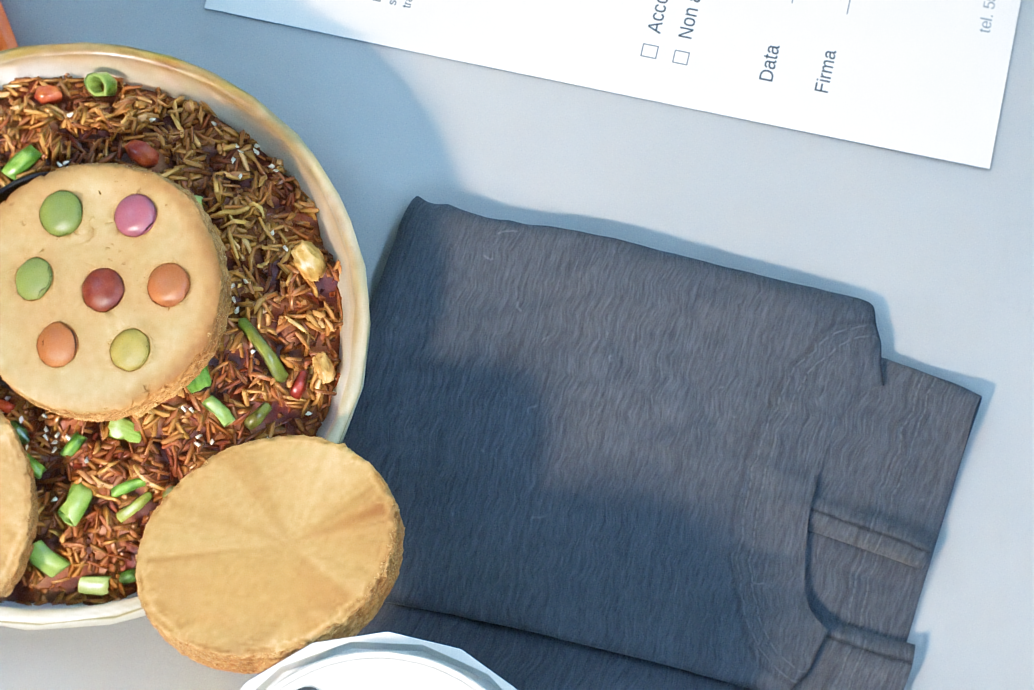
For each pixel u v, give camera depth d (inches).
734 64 42.14
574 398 40.01
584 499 39.60
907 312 40.86
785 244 41.22
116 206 37.31
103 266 37.18
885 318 40.84
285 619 35.58
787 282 40.66
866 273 41.07
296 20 42.41
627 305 40.33
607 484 39.67
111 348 37.00
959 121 41.79
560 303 40.48
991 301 40.91
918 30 42.30
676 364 40.20
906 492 39.79
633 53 42.21
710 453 39.75
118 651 39.29
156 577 36.45
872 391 40.28
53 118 39.32
